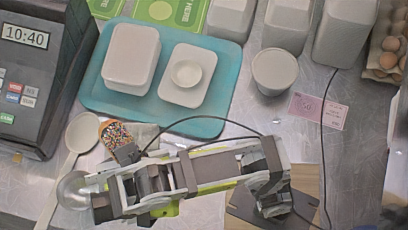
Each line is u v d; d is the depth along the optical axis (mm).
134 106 1587
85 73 1611
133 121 1578
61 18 1415
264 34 1583
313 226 1443
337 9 1389
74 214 1484
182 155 1008
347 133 1554
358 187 1497
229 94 1577
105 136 1198
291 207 1342
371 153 1531
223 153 1024
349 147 1539
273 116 1576
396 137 858
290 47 1599
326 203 1483
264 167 1076
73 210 1449
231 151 1027
